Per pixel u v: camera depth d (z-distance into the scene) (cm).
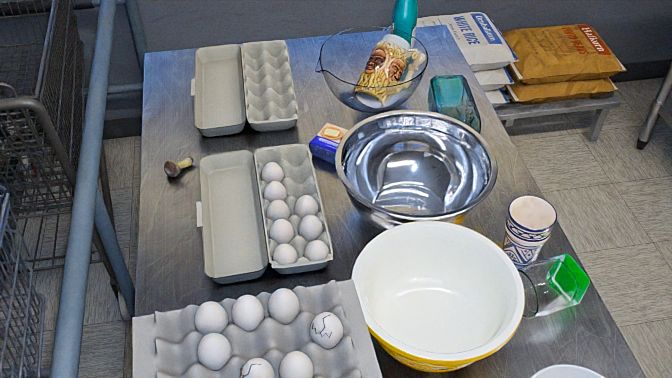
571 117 283.1
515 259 111.2
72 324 105.9
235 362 80.3
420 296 106.2
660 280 221.6
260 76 148.9
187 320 86.5
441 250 105.0
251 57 155.7
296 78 151.5
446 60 156.8
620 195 250.0
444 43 162.0
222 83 149.3
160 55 157.9
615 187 253.0
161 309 106.5
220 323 84.1
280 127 136.5
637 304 214.7
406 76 136.1
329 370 83.4
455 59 157.1
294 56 157.8
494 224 119.8
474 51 233.1
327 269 112.4
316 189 121.1
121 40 242.2
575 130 277.0
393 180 126.9
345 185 108.9
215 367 81.1
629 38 284.7
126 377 195.7
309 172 125.8
